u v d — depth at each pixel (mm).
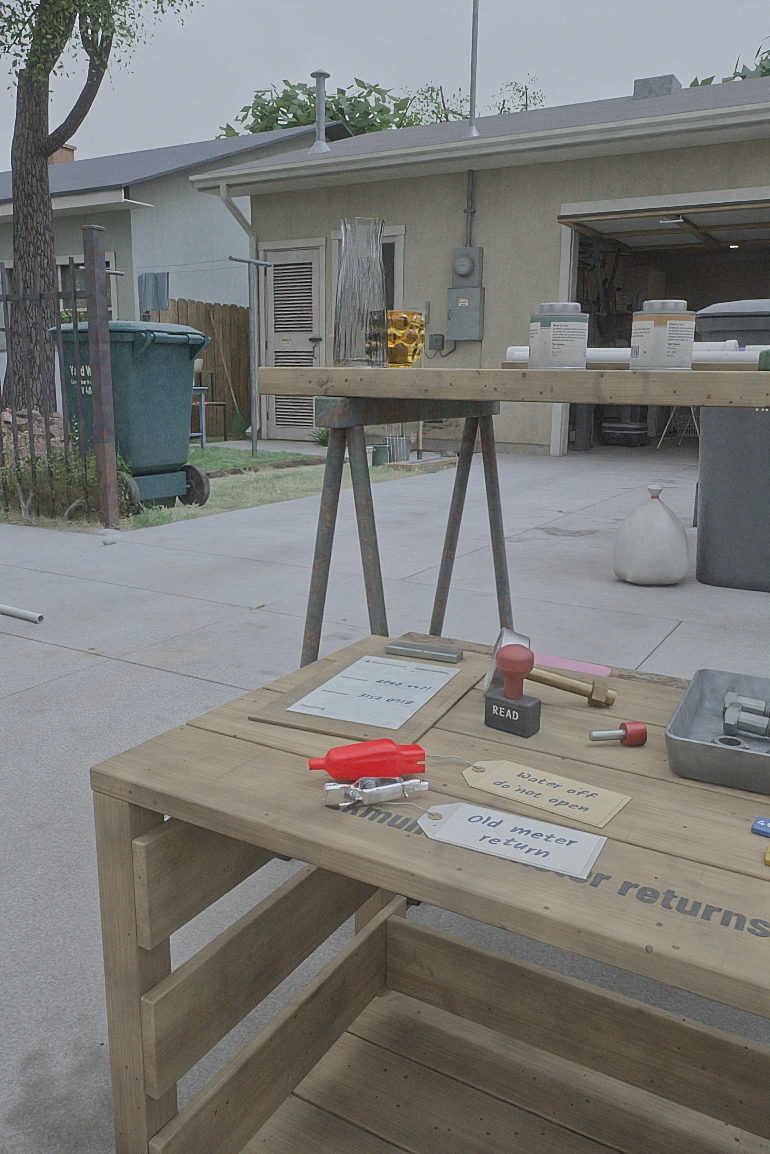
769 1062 828
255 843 601
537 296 8308
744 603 3051
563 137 7412
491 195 8352
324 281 9398
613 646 2548
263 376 1242
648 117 7025
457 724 766
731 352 1152
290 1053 880
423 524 4572
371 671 883
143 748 709
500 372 1066
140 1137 729
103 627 2675
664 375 973
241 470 6907
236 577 3345
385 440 7616
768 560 3180
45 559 3621
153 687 2173
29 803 1585
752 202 6846
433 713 779
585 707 808
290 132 13719
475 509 5102
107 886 691
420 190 8697
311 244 9389
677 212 7135
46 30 5991
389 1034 1016
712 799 635
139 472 4777
